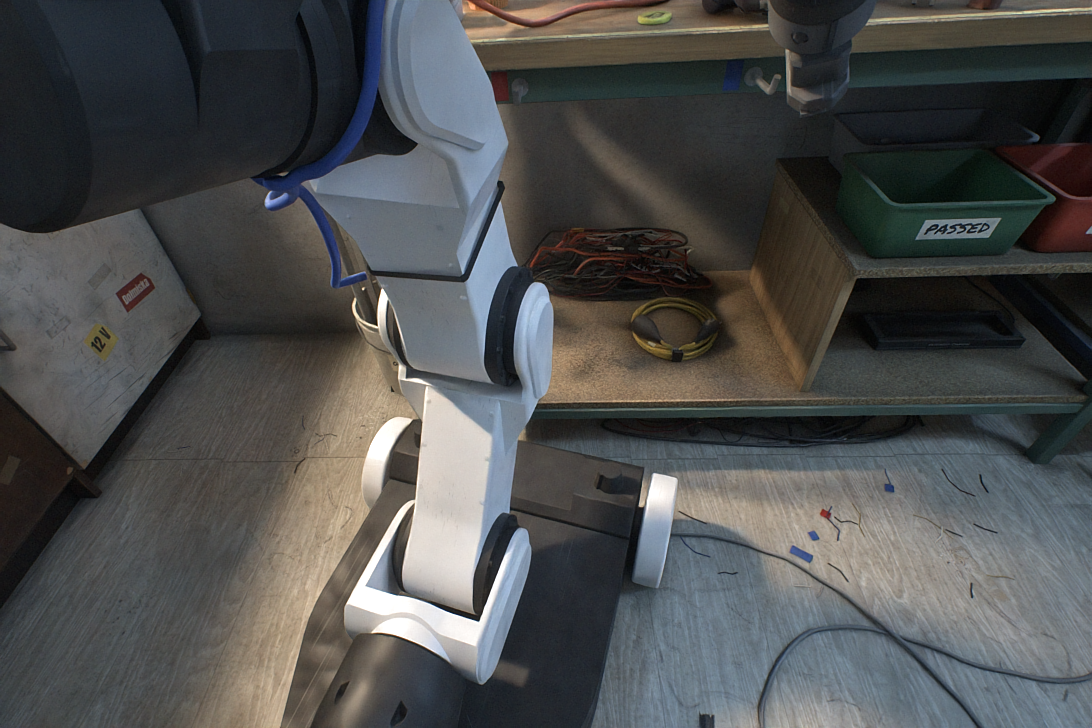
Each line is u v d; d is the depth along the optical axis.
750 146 1.229
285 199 0.400
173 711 0.924
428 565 0.732
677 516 1.139
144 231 1.375
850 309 1.281
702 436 1.287
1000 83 1.126
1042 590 0.993
